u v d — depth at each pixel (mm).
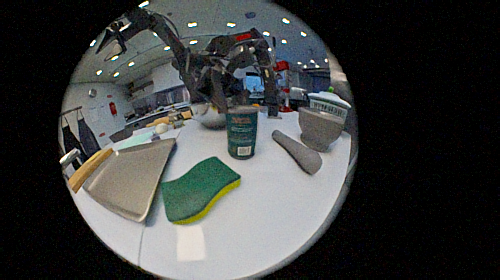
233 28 612
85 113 479
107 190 94
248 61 130
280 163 129
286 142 145
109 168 173
